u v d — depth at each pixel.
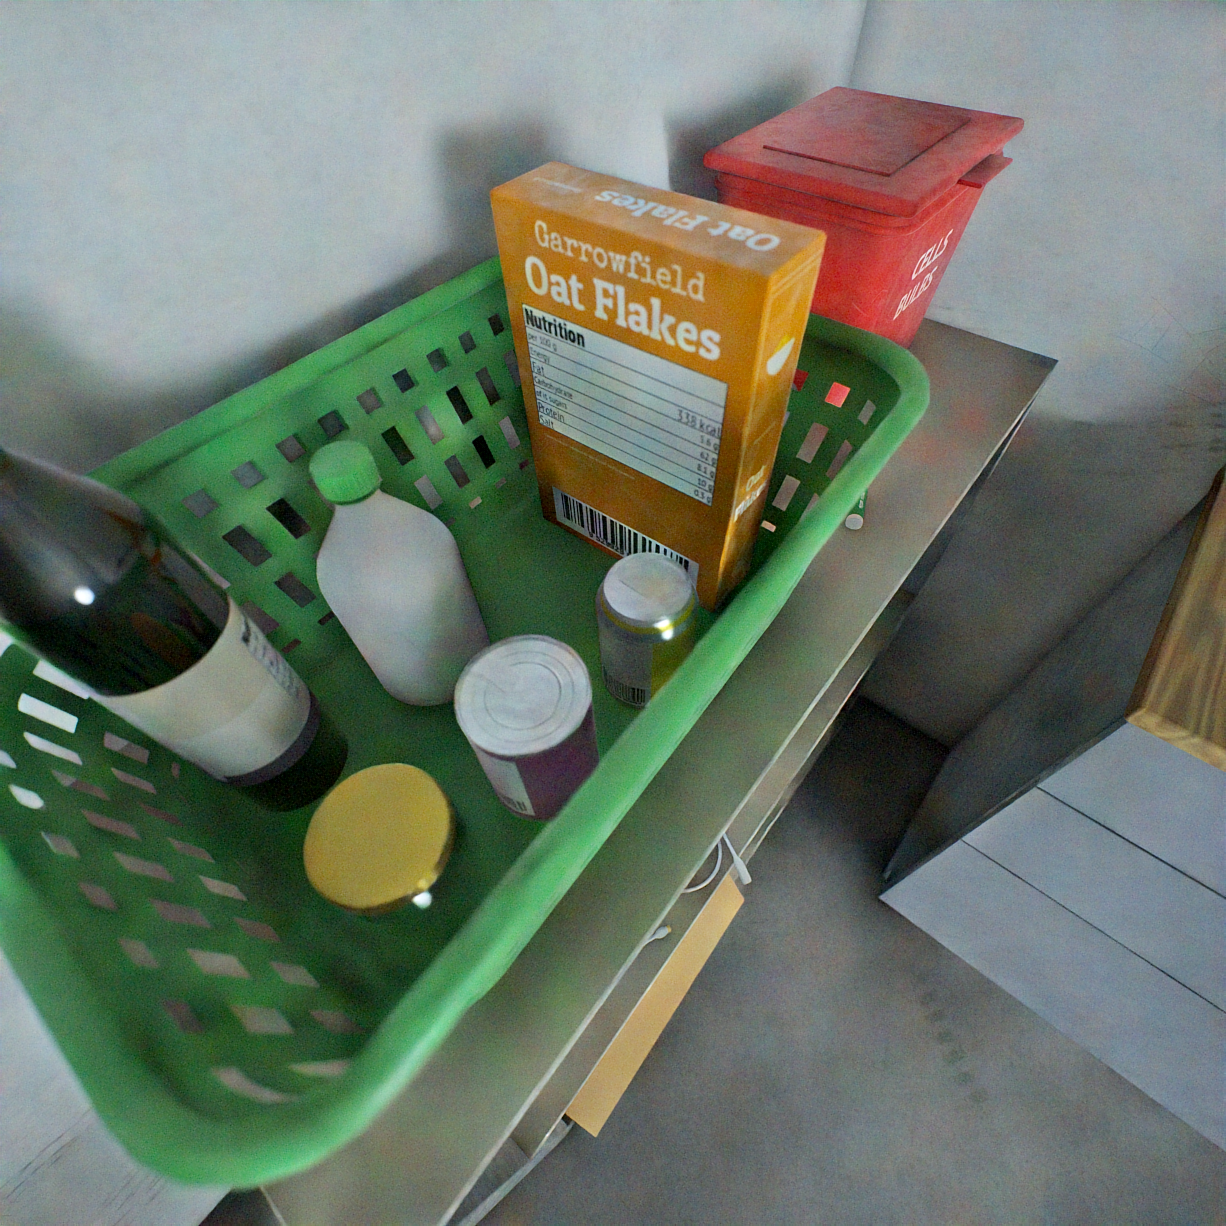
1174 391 0.789
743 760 0.433
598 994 0.351
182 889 0.287
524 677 0.351
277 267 0.392
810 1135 1.084
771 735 0.444
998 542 1.080
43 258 0.308
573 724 0.332
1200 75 0.616
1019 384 0.692
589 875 0.390
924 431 0.647
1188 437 0.809
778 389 0.370
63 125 0.291
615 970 0.358
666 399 0.381
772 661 0.481
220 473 0.373
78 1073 0.171
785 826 1.406
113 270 0.331
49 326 0.322
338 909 0.379
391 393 0.441
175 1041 0.199
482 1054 0.335
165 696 0.290
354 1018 0.302
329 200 0.396
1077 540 0.988
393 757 0.438
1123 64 0.644
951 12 0.702
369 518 0.344
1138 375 0.802
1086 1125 1.082
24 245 0.301
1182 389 0.782
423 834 0.295
